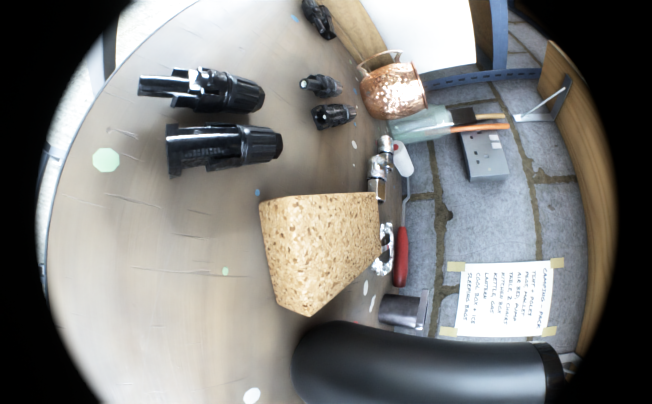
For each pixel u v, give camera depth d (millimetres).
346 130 182
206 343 61
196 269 64
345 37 188
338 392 66
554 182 173
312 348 92
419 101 197
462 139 291
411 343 79
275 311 97
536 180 203
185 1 389
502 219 248
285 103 110
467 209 298
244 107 71
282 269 86
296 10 115
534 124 200
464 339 241
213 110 61
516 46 189
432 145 364
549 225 177
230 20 63
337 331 101
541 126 187
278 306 100
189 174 63
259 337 85
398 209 347
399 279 282
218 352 64
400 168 338
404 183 395
